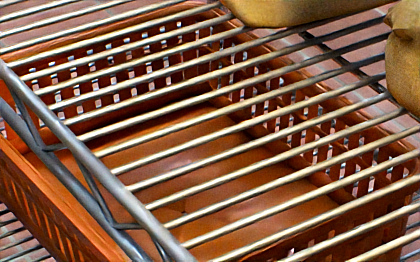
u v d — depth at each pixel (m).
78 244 1.024
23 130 0.656
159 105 1.317
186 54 1.310
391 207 1.121
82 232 0.970
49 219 1.064
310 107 1.179
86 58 0.660
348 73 1.976
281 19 0.682
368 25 0.703
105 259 0.950
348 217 1.007
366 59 0.669
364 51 2.035
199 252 1.121
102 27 1.236
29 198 1.089
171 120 1.295
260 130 1.261
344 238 0.545
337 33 0.692
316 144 0.603
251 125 0.617
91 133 0.603
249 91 1.257
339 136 0.610
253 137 1.275
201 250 1.123
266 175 1.221
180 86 0.642
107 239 1.132
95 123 1.275
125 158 1.236
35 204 1.078
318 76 0.653
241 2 0.689
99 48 1.240
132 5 2.135
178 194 0.565
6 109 0.672
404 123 1.864
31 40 0.673
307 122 0.617
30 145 0.649
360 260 0.532
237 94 1.278
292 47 0.678
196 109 1.314
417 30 0.601
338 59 0.677
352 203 0.564
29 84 1.207
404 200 1.063
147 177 1.212
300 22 0.691
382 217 0.556
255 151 1.254
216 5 0.716
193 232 1.144
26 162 1.044
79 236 0.980
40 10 0.705
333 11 0.699
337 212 0.559
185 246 0.535
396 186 0.576
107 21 0.696
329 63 2.000
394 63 0.624
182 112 1.308
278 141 1.240
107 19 0.696
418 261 0.532
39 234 1.116
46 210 1.058
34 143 0.646
